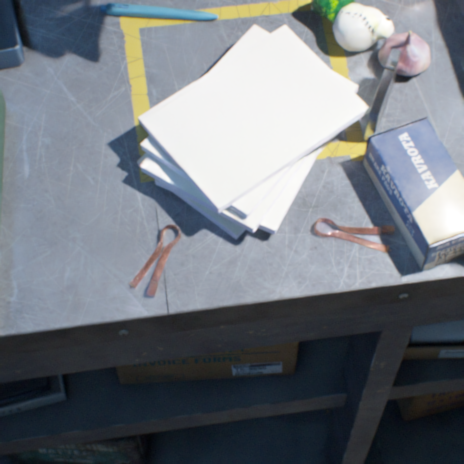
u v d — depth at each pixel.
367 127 1.122
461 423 1.921
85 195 1.114
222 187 1.055
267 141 1.083
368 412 1.454
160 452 1.896
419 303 1.128
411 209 1.041
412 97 1.175
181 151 1.078
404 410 1.892
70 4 1.245
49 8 1.243
